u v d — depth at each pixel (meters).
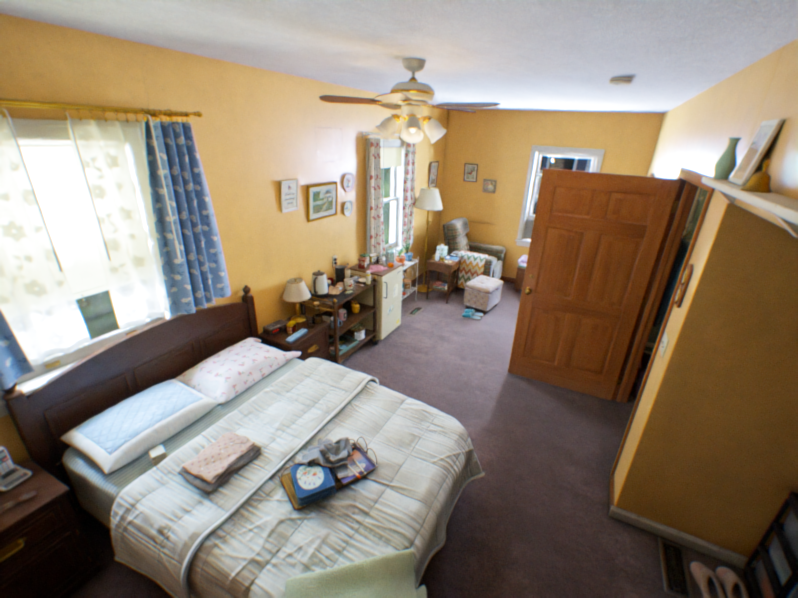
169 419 2.096
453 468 2.061
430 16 1.321
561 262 3.311
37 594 1.784
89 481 1.897
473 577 2.095
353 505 1.782
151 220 2.267
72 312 1.968
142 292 2.278
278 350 2.851
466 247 6.141
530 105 4.653
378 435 2.211
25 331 1.782
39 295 1.816
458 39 1.619
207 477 1.783
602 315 3.327
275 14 1.392
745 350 1.844
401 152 4.857
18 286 1.805
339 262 4.130
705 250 1.826
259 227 3.033
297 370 2.684
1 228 1.673
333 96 2.118
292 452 2.021
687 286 1.968
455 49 1.811
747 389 1.898
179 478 1.853
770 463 1.968
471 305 5.227
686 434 2.103
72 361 2.116
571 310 3.421
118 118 1.956
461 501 2.526
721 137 2.005
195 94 2.356
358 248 4.414
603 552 2.257
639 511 2.392
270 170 3.010
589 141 5.215
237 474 1.889
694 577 2.142
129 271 2.134
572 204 3.115
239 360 2.614
